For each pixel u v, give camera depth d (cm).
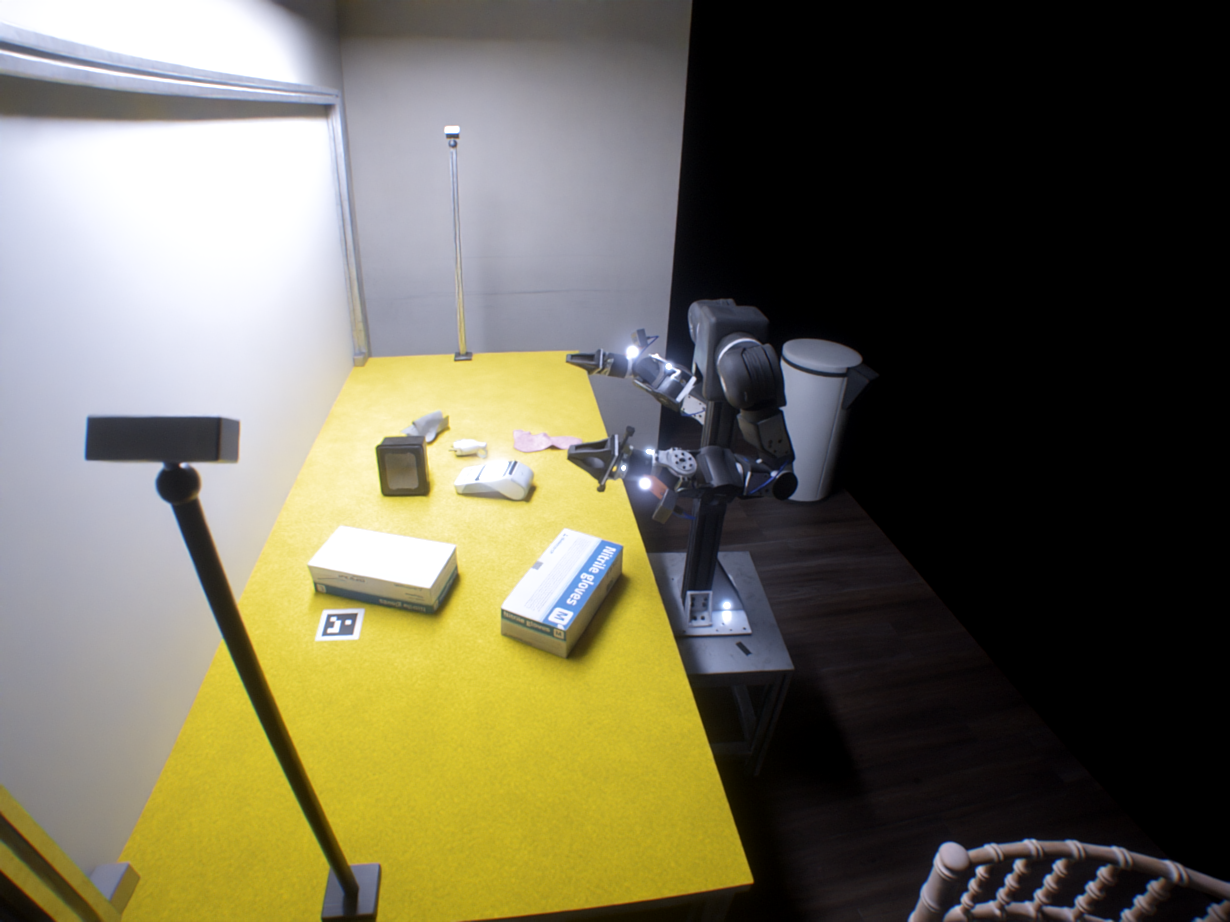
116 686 68.4
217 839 68.9
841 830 151.3
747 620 153.7
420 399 181.0
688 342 475.3
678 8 218.1
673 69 229.3
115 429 33.5
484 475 137.5
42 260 59.4
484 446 150.8
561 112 231.6
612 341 284.2
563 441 160.8
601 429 167.8
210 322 98.5
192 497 36.4
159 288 82.1
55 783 58.0
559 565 108.9
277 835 70.0
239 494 109.0
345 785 76.8
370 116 220.6
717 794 78.3
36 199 58.7
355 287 192.8
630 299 275.5
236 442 35.9
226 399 104.7
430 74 216.8
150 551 78.2
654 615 107.9
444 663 96.6
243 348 112.5
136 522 75.3
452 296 261.9
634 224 258.9
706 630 150.5
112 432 33.5
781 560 250.9
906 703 187.6
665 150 245.2
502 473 136.2
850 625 218.7
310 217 154.1
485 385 190.8
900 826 151.7
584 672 96.4
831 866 143.0
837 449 276.9
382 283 253.8
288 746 49.5
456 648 99.5
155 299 81.1
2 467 53.8
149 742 74.0
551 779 79.7
